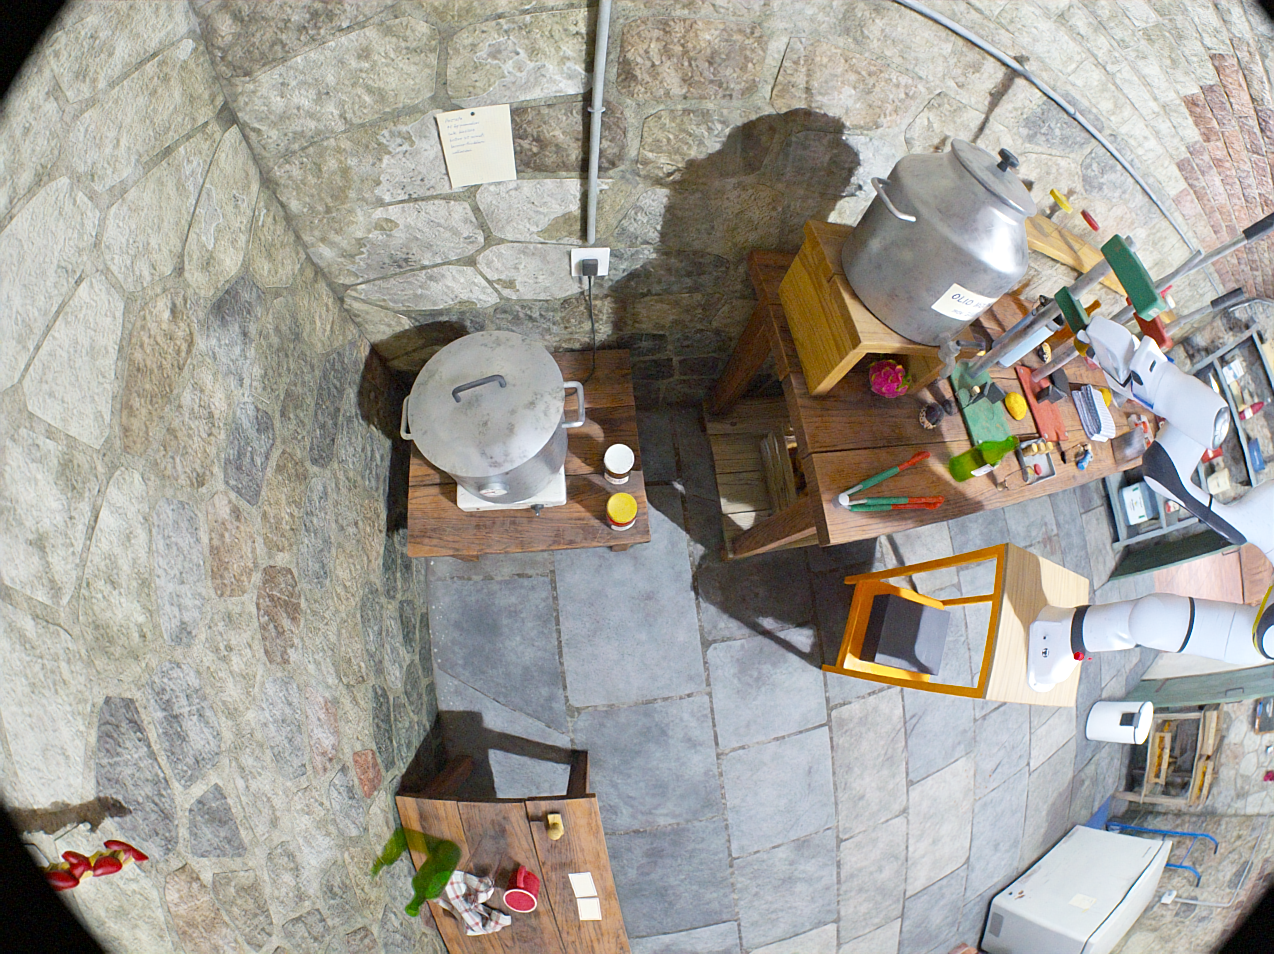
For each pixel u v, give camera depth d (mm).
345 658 728
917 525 731
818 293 710
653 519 1536
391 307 902
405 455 1265
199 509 383
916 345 616
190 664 296
